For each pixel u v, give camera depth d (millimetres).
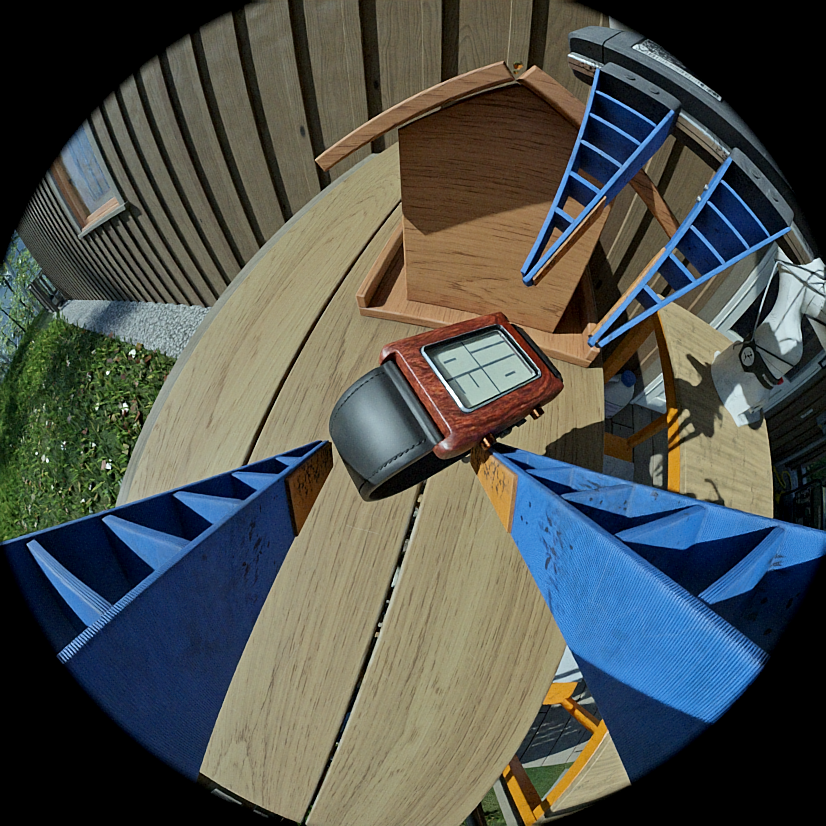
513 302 231
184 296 1592
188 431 225
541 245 80
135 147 485
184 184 758
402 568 182
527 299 223
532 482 52
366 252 319
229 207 894
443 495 203
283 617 163
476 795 76
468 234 185
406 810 66
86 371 1447
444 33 263
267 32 218
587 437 218
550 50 236
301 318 276
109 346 1603
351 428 78
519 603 167
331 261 314
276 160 691
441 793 80
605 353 1081
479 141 120
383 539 190
